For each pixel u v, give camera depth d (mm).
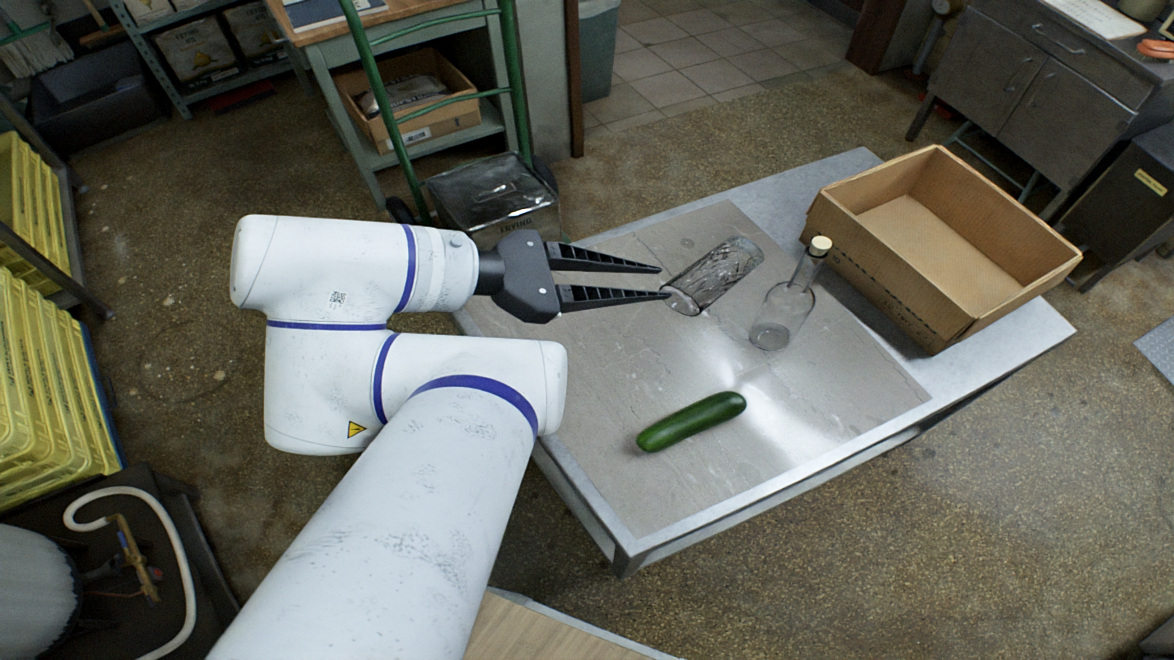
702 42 2647
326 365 579
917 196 1177
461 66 2316
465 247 633
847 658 1437
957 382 995
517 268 691
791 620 1492
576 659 844
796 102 2444
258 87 2497
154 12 1943
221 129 2370
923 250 1122
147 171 2258
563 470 922
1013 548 1573
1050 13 1515
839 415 965
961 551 1574
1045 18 1551
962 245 1130
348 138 1798
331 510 345
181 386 1799
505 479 428
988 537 1592
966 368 1008
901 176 1103
